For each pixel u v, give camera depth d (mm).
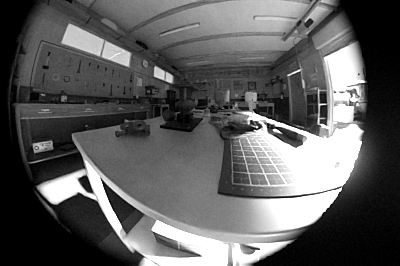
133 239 159
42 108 440
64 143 771
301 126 2008
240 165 126
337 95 1777
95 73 1520
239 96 4696
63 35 817
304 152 105
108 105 1299
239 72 4760
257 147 175
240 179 95
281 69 3119
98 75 1587
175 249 145
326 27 701
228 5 1428
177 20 1950
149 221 282
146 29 2184
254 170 106
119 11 1439
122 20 1716
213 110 852
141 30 2197
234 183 90
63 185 353
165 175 114
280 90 3318
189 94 485
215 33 2391
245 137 244
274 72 3720
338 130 896
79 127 1185
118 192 78
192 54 3751
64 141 845
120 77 2136
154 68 3560
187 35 2543
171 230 191
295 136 162
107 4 1176
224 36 2355
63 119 928
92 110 1055
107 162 118
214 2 1323
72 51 1033
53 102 622
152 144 219
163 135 290
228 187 85
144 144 214
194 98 5564
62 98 808
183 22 2021
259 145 182
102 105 1199
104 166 106
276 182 71
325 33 780
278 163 105
